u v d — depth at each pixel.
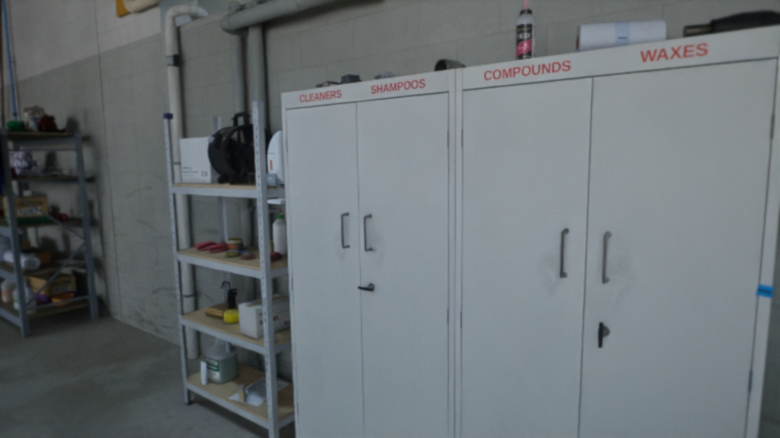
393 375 2.017
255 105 2.295
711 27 1.336
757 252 1.227
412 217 1.869
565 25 1.883
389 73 1.971
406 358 1.964
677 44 1.282
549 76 1.495
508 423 1.716
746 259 1.243
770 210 1.202
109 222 4.549
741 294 1.258
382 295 2.004
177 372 3.494
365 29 2.476
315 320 2.271
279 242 2.686
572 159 1.481
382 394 2.066
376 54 2.452
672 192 1.328
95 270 4.874
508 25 2.021
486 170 1.659
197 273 3.706
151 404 3.036
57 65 4.894
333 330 2.205
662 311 1.376
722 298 1.284
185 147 2.843
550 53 1.930
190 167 2.835
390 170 1.907
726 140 1.241
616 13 1.771
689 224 1.312
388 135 1.894
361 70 2.521
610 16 1.783
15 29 5.517
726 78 1.226
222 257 2.695
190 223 3.687
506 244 1.645
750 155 1.214
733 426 1.300
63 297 4.776
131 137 4.104
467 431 1.825
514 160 1.594
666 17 1.676
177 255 2.895
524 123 1.560
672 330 1.366
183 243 3.610
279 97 2.924
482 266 1.709
